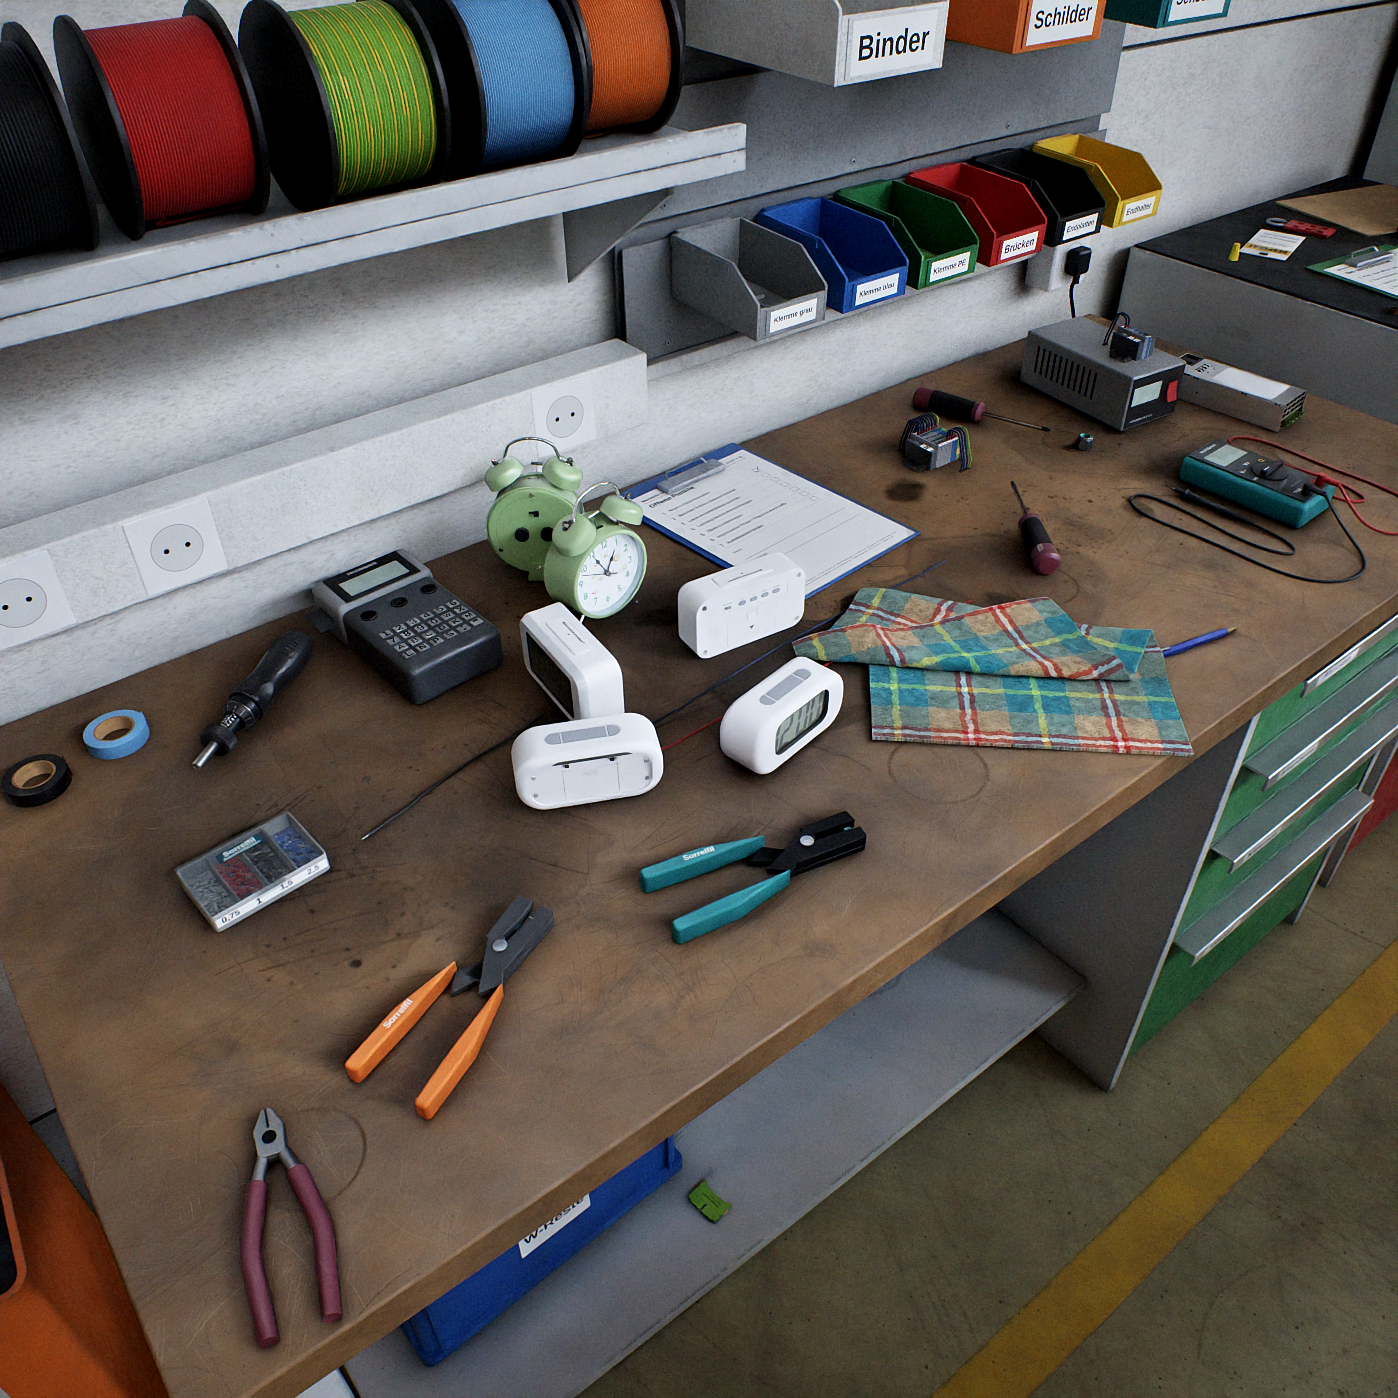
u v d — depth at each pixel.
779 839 1.011
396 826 1.028
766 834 1.016
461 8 0.916
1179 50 1.808
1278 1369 1.490
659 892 0.966
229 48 0.842
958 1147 1.745
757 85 1.317
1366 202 2.101
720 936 0.929
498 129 0.956
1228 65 1.906
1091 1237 1.634
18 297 0.776
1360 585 1.309
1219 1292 1.570
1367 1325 1.530
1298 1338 1.520
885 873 0.979
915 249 1.397
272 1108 0.813
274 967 0.909
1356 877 2.152
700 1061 0.840
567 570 1.189
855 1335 1.536
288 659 1.162
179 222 0.936
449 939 0.929
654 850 1.003
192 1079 0.831
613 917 0.945
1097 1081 1.820
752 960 0.910
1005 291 1.840
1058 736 1.106
